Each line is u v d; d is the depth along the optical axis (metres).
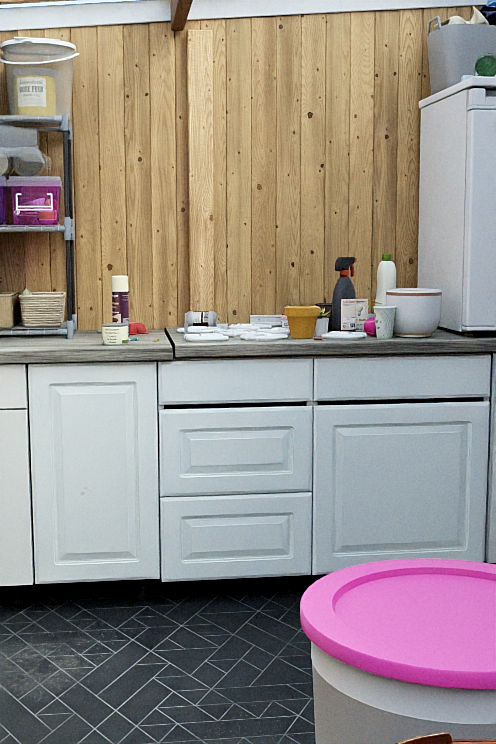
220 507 3.276
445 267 3.541
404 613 1.413
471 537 3.410
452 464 3.365
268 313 3.867
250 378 3.231
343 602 1.457
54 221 3.505
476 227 3.294
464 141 3.318
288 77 3.754
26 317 3.454
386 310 3.292
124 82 3.677
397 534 3.373
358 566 1.588
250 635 3.064
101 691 2.680
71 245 3.700
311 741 2.408
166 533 3.264
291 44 3.739
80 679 2.754
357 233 3.871
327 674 1.341
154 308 3.805
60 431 3.175
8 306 3.435
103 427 3.189
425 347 3.272
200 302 3.778
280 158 3.792
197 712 2.560
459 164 3.372
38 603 3.337
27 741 2.408
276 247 3.837
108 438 3.196
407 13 3.781
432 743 1.026
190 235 3.740
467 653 1.274
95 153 3.698
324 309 3.421
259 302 3.856
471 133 3.254
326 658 1.338
